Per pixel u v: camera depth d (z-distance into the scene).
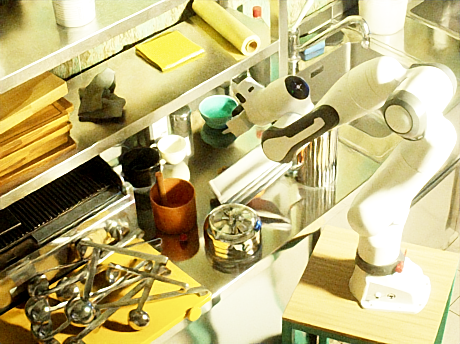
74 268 2.257
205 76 2.517
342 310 2.207
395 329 2.141
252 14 2.943
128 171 2.514
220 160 2.666
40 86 2.194
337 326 2.158
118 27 2.171
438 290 2.255
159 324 2.068
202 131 2.793
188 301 2.139
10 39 2.094
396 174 1.987
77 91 2.453
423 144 1.912
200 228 2.404
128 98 2.424
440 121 1.920
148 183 2.532
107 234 2.286
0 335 2.010
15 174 2.111
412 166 1.948
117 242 2.351
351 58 3.288
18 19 2.177
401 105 1.841
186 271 2.258
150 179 2.529
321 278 2.311
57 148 2.203
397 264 2.183
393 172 1.993
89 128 2.304
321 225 2.467
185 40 2.663
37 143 2.129
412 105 1.836
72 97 2.428
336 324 2.164
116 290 2.167
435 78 1.915
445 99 1.915
